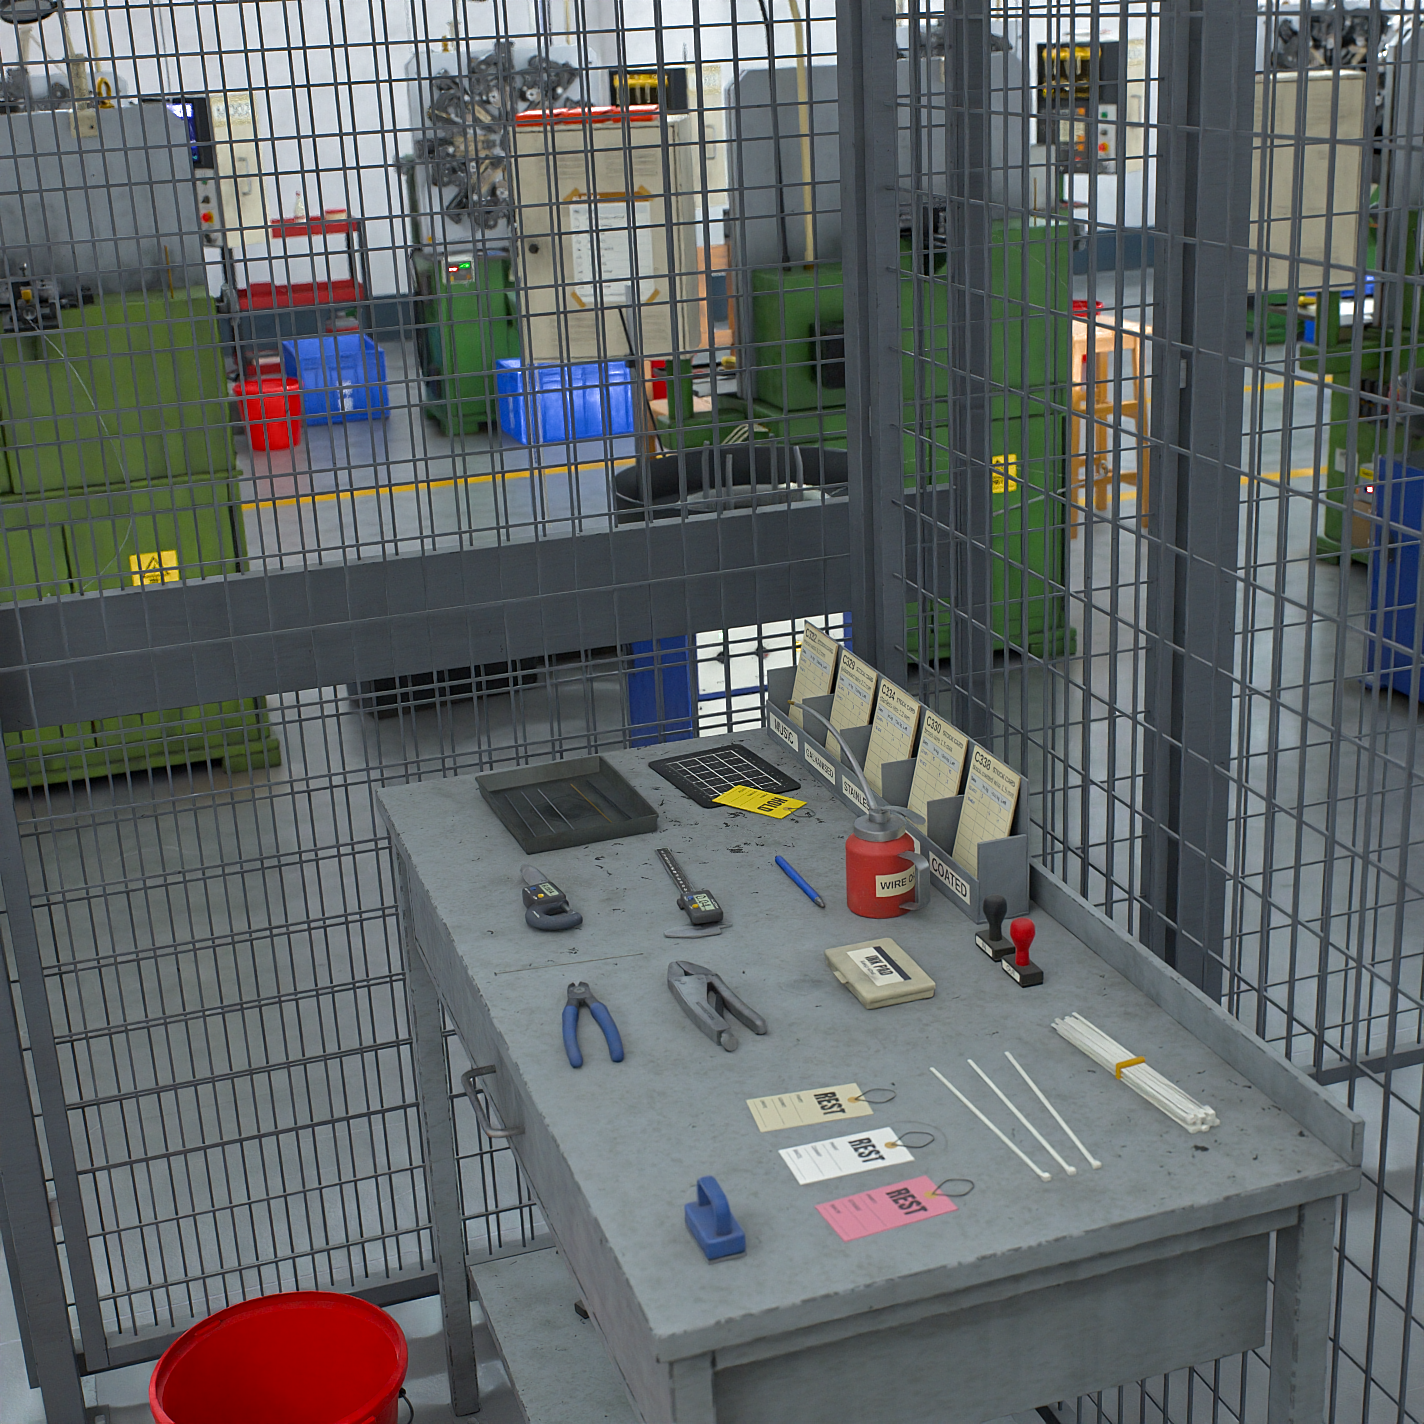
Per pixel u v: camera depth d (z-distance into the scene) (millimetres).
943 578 2960
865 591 2774
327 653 2704
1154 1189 1651
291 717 5708
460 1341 2806
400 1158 3497
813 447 4791
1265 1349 2906
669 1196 1675
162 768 5369
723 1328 1517
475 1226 3292
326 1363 2683
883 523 2705
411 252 9342
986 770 2172
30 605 2567
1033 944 2078
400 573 2703
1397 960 1771
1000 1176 1679
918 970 2001
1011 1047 1880
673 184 5330
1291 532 7052
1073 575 6678
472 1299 2795
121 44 11101
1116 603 2998
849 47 2549
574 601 2792
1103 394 7294
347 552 7409
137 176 5060
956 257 2759
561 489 8196
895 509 2705
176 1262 3237
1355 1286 3033
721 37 11696
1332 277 6054
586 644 2816
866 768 2448
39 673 2593
